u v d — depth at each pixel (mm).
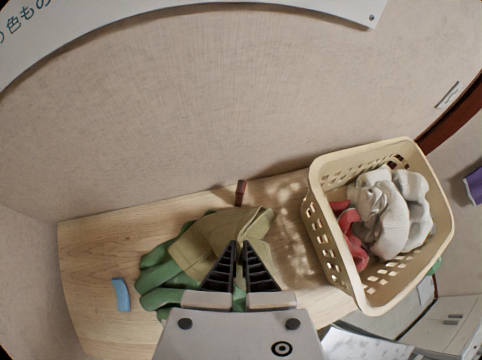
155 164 261
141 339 233
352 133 346
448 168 889
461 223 768
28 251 205
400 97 251
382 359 218
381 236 275
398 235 256
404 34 118
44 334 112
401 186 319
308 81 190
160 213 369
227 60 143
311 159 416
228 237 192
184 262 281
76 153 174
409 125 387
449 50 121
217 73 154
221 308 70
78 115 131
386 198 295
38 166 153
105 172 233
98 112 141
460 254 731
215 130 234
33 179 165
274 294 79
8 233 156
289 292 80
